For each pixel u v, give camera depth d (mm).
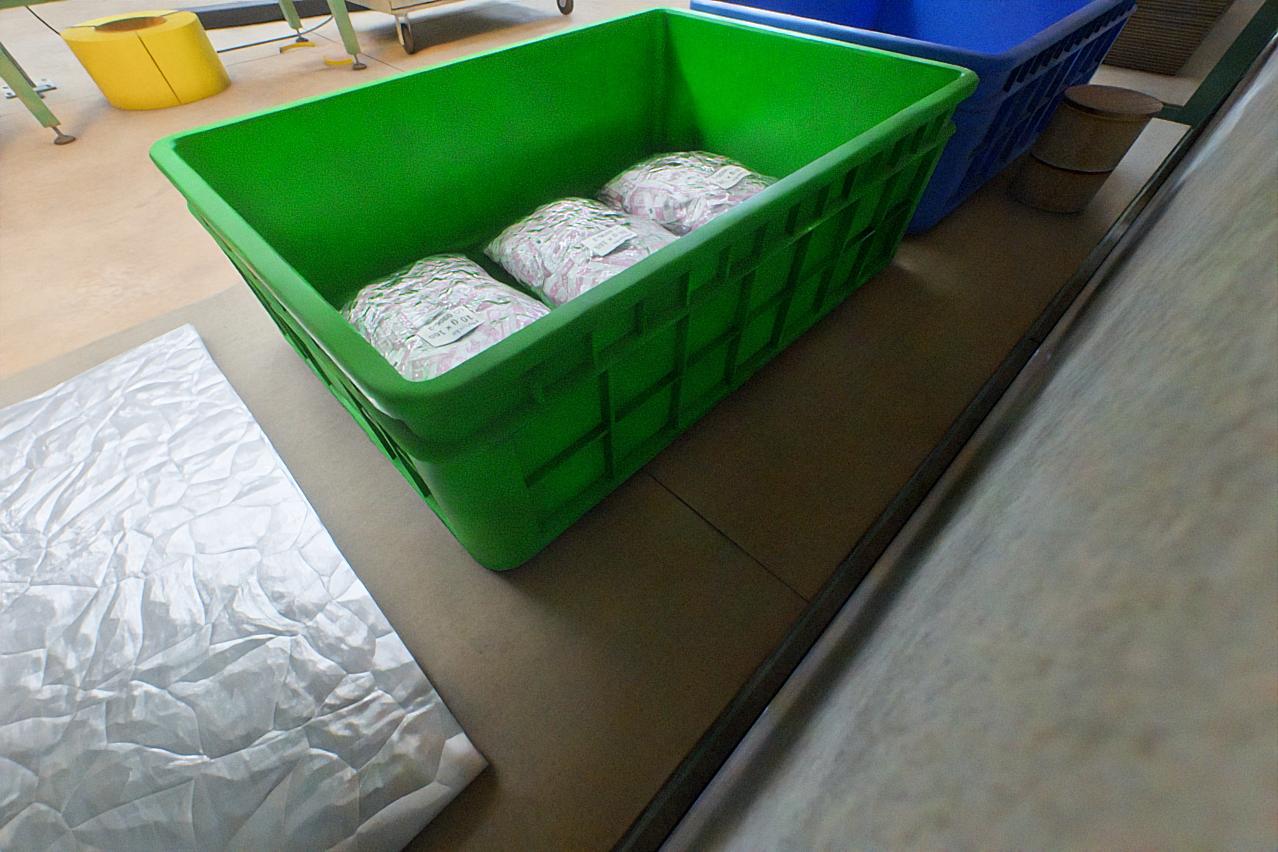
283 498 386
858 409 452
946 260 598
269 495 388
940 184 566
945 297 553
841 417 446
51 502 384
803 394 465
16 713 292
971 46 891
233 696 296
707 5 627
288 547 359
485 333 411
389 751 279
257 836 256
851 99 523
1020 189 679
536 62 544
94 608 331
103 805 264
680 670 317
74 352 520
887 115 508
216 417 440
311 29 2052
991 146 640
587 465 354
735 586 350
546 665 320
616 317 271
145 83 1491
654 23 620
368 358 222
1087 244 614
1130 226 1024
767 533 376
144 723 288
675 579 354
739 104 612
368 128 468
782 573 356
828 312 516
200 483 394
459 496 268
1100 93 609
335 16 1639
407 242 555
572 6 2136
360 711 291
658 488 403
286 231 468
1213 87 799
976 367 483
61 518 374
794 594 346
